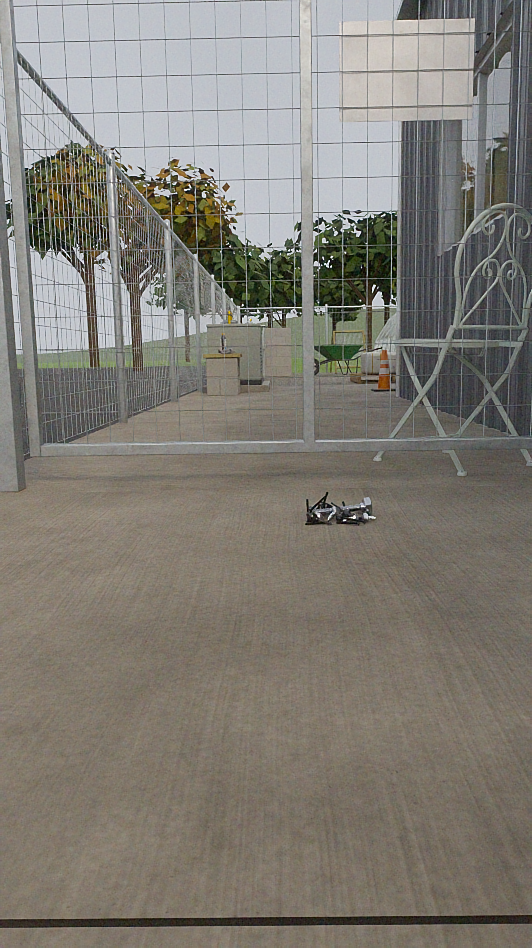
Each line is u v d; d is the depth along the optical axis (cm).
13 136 212.7
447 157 502.0
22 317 221.0
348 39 209.7
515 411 343.7
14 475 220.9
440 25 208.9
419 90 211.7
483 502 194.3
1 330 214.0
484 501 195.6
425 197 545.3
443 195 510.3
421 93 211.8
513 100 341.3
